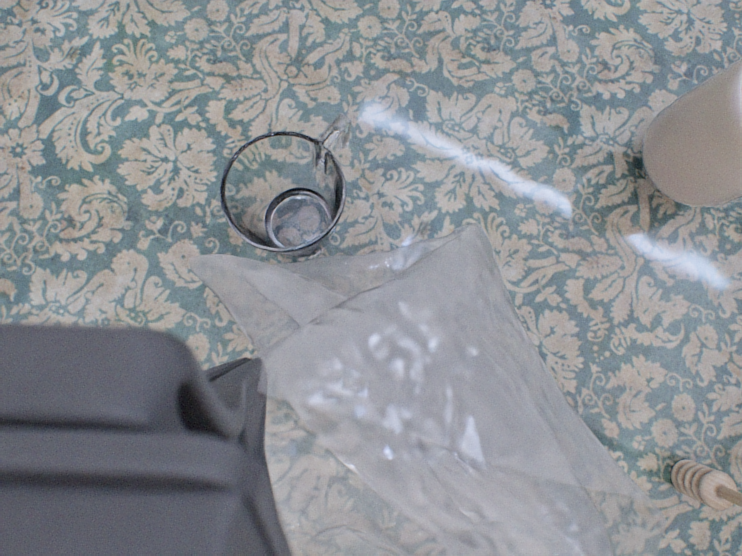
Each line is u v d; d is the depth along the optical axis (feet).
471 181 0.940
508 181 0.942
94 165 0.920
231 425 0.200
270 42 0.971
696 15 1.012
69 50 0.954
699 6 1.016
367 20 0.986
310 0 0.988
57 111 0.934
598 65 0.987
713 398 0.891
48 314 0.875
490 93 0.970
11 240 0.893
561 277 0.917
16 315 0.873
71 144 0.925
